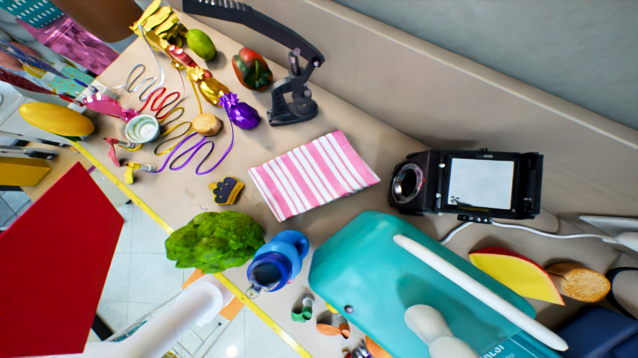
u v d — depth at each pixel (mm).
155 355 246
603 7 99
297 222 306
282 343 1145
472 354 106
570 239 242
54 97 828
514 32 128
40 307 74
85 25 434
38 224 80
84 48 646
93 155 398
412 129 270
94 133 404
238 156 338
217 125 333
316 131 317
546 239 247
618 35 104
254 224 273
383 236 165
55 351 77
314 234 300
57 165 1003
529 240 250
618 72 116
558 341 108
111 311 1377
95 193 131
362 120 306
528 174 158
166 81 385
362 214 249
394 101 240
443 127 228
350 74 246
